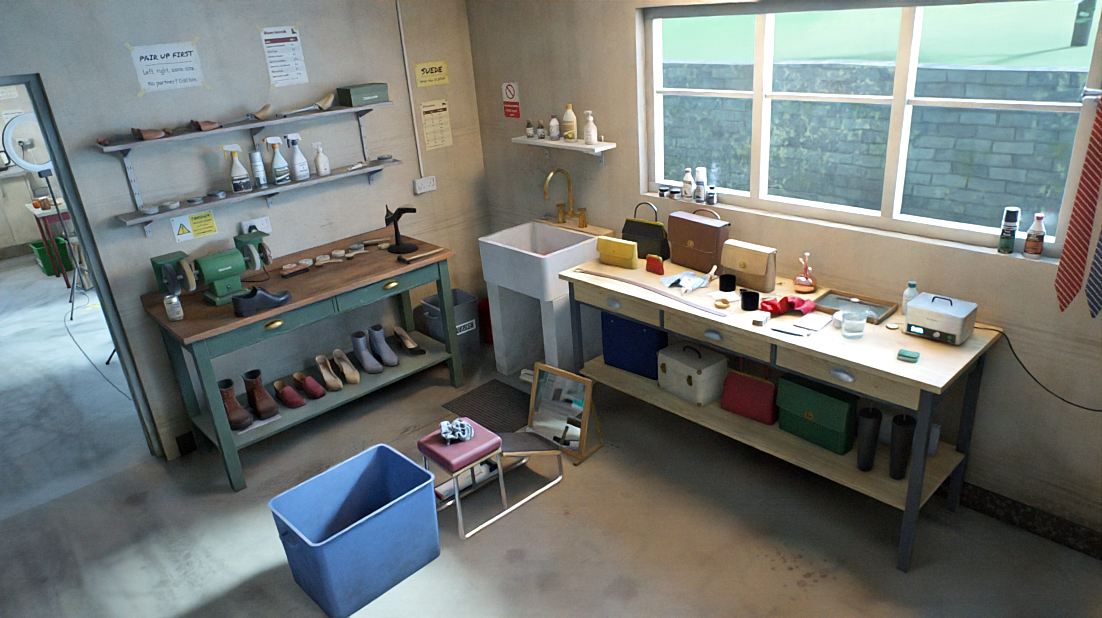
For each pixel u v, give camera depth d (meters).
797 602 2.749
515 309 4.506
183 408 3.957
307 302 3.633
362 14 4.120
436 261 4.113
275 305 3.542
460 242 4.977
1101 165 2.317
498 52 4.481
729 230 3.638
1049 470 2.877
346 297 3.825
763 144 3.442
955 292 2.925
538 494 3.451
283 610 2.896
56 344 5.608
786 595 2.784
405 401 4.392
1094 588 2.709
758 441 3.220
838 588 2.798
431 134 4.614
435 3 4.417
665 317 3.355
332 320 4.449
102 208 3.469
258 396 3.852
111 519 3.522
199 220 3.780
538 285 4.001
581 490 3.472
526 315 4.583
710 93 3.561
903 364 2.626
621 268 3.769
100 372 5.081
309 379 4.048
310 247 4.239
